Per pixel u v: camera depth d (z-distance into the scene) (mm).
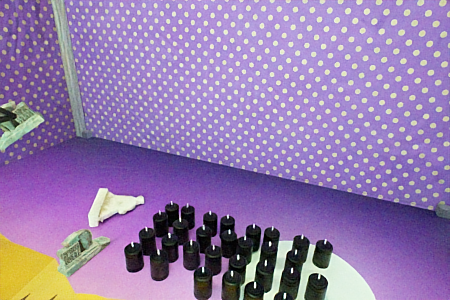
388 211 796
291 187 892
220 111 938
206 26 850
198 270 519
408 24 671
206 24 847
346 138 822
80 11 992
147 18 910
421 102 721
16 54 915
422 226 741
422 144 756
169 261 593
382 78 732
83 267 577
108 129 1155
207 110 955
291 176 932
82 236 573
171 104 998
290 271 525
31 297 511
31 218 708
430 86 701
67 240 548
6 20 870
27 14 923
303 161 897
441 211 775
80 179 884
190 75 929
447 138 729
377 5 679
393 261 626
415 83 710
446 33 652
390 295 546
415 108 731
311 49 768
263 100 871
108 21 966
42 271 564
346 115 799
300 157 896
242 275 540
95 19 982
